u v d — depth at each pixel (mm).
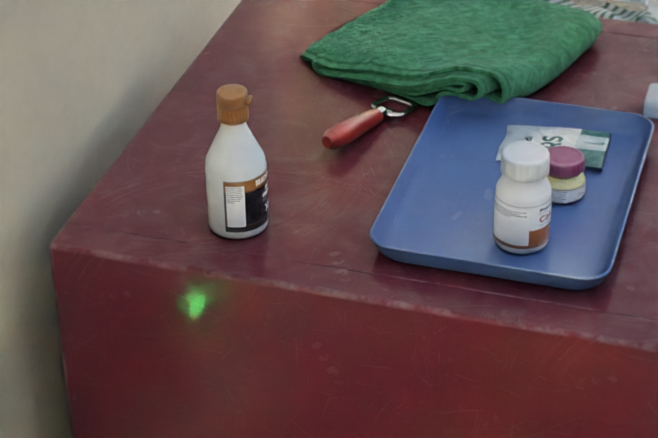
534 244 1560
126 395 1670
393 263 1565
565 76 1855
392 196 1624
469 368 1528
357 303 1527
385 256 1575
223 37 1941
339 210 1640
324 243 1594
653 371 1471
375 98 1820
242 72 1872
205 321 1590
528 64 1793
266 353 1589
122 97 1880
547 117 1767
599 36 1932
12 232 1665
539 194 1537
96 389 1678
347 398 1588
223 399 1635
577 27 1870
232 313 1576
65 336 1653
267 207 1604
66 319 1641
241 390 1622
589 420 1519
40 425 1799
